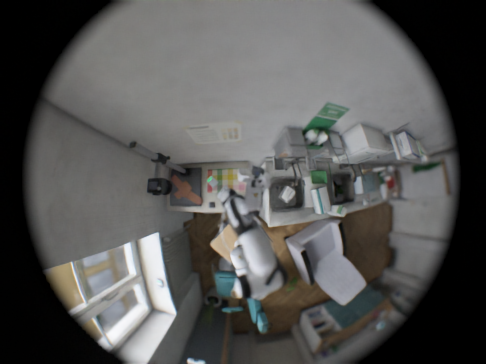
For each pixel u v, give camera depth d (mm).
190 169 1060
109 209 423
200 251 1704
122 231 488
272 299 1505
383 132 422
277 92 331
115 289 381
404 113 213
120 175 528
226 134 615
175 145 689
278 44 167
